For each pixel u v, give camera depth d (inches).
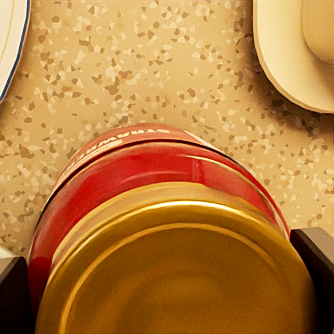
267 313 4.29
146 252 4.08
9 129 7.80
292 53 7.73
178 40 7.87
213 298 4.21
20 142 7.85
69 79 7.78
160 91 7.96
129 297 4.14
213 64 7.99
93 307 4.11
